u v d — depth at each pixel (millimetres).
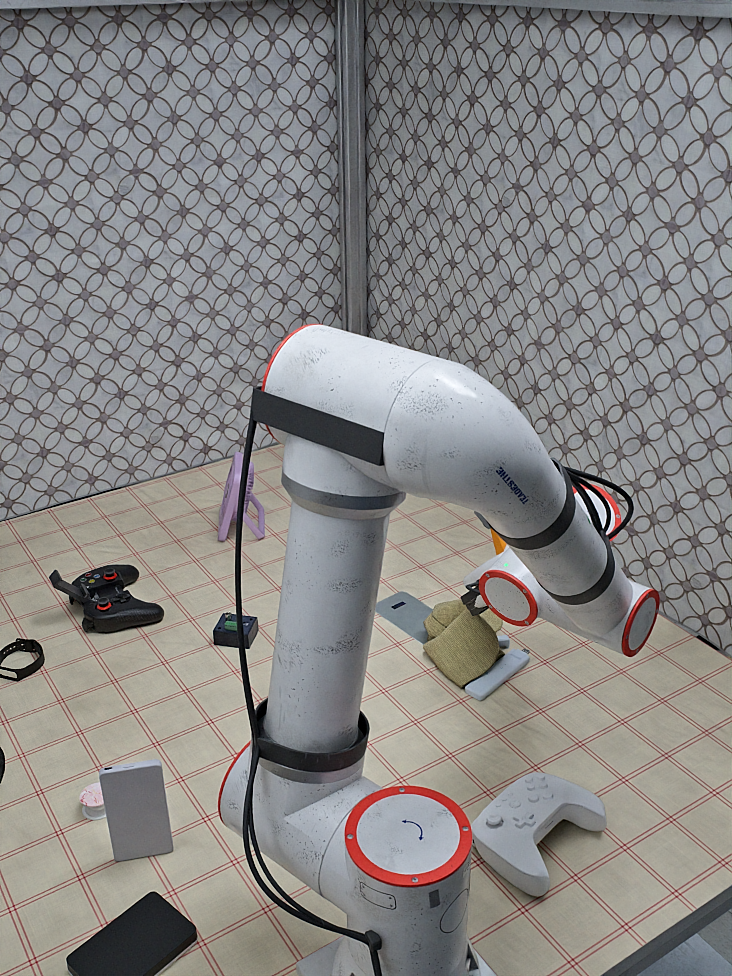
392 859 882
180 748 1333
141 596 1649
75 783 1279
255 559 1746
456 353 1868
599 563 963
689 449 1452
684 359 1414
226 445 2084
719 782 1271
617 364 1529
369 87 1878
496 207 1668
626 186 1422
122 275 1813
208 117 1786
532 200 1590
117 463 1963
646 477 1543
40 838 1200
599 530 1001
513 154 1599
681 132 1318
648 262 1422
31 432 1841
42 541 1806
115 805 1126
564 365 1628
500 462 783
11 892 1131
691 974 1642
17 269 1711
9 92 1593
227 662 1494
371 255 2027
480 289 1760
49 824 1219
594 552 946
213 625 1576
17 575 1708
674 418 1459
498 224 1675
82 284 1782
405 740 1343
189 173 1809
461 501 808
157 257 1838
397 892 864
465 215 1737
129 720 1383
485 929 1083
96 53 1639
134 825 1146
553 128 1507
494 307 1743
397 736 1350
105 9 1620
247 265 1947
